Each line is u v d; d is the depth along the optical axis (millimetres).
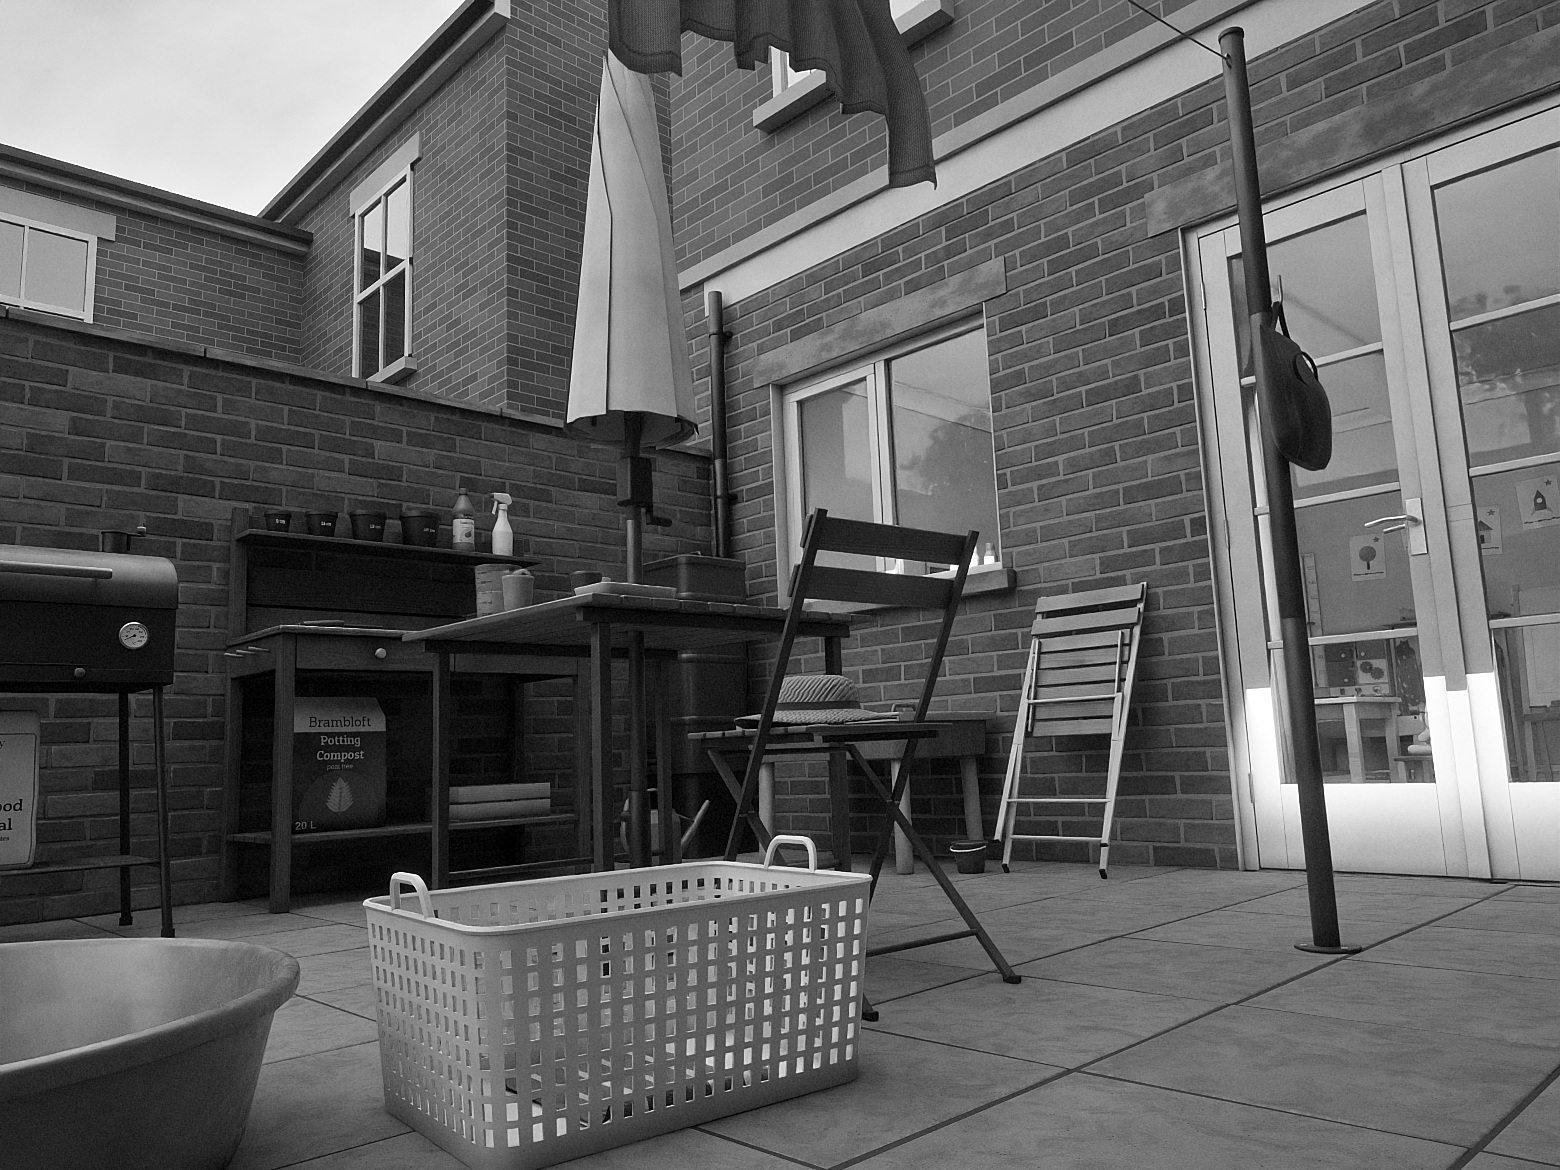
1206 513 3596
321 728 3652
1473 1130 1162
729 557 5202
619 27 1210
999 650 4138
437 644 2653
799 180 5116
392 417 4326
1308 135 3441
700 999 1288
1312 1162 1095
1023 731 3766
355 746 3721
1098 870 3607
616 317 2639
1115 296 3894
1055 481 4016
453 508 4338
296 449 4053
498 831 4410
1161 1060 1461
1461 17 3161
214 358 3870
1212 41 3699
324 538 3880
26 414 3480
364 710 3791
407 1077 1310
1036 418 4093
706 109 5660
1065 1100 1318
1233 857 3453
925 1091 1371
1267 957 2101
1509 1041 1489
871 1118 1280
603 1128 1205
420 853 4174
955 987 1956
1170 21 3788
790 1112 1313
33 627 2791
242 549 3820
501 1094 1146
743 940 1329
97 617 2891
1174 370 3716
